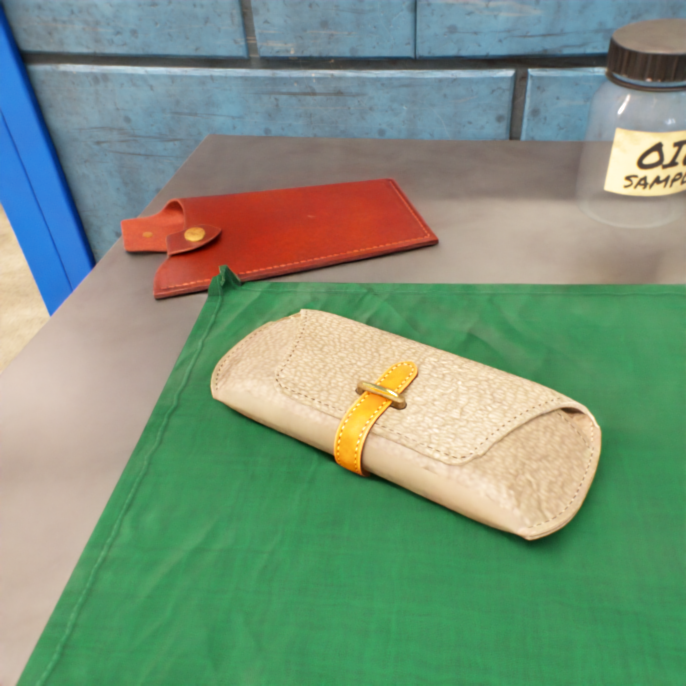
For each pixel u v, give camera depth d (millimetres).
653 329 358
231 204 465
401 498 286
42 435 330
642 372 335
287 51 541
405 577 259
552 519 257
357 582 258
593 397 324
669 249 415
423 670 233
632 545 264
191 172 540
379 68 539
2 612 262
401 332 370
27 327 1901
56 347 381
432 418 282
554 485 265
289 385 303
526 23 496
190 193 513
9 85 595
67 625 255
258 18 530
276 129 582
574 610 246
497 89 527
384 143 559
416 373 300
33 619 259
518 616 245
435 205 476
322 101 559
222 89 570
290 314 388
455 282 404
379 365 309
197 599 258
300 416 297
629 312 370
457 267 416
